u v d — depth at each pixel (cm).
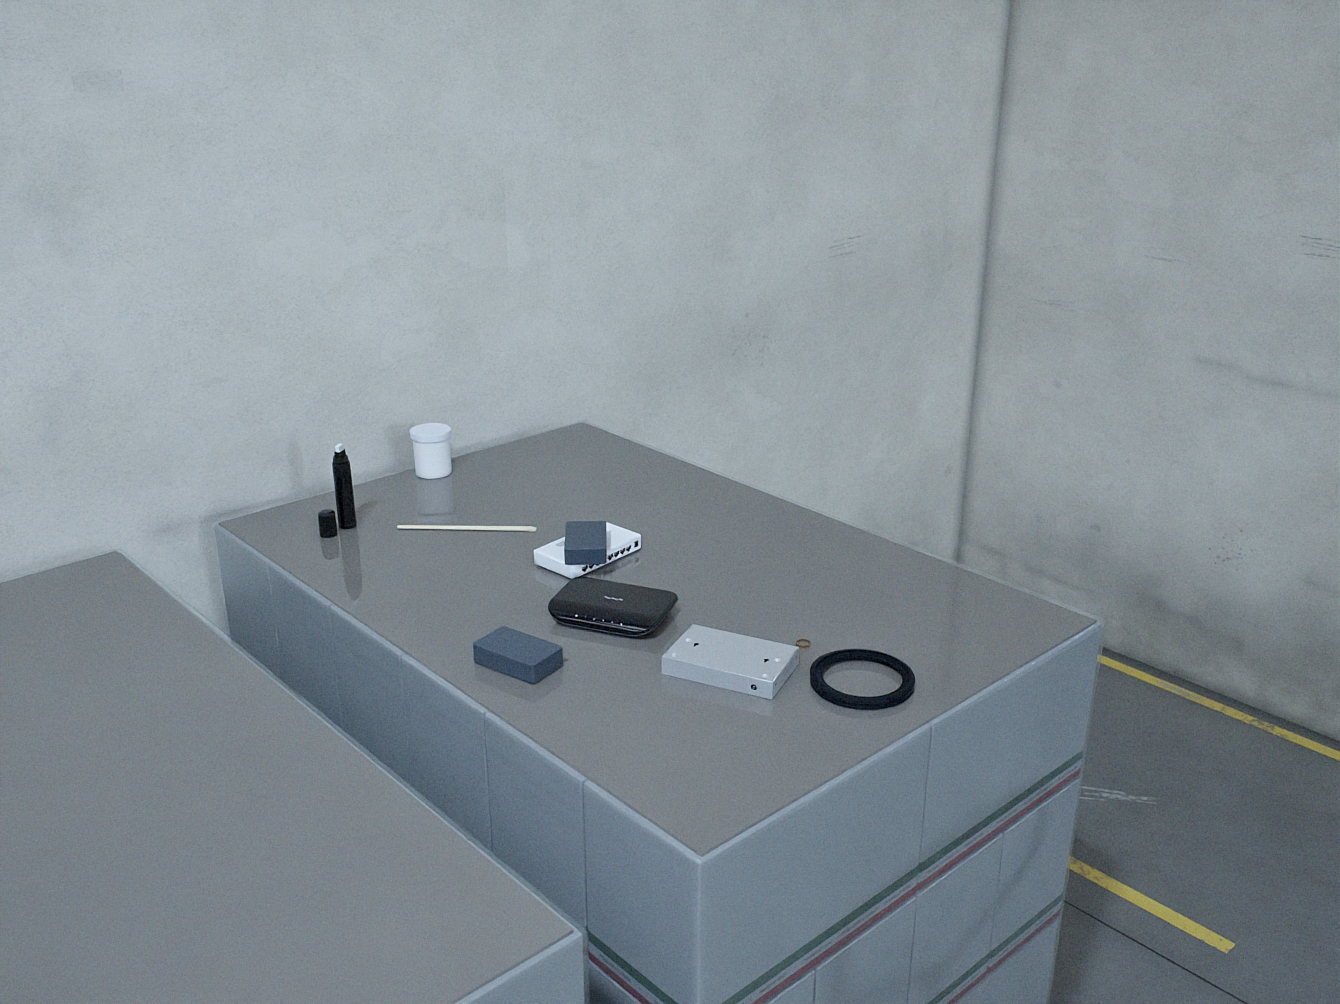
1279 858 279.0
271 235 216.6
